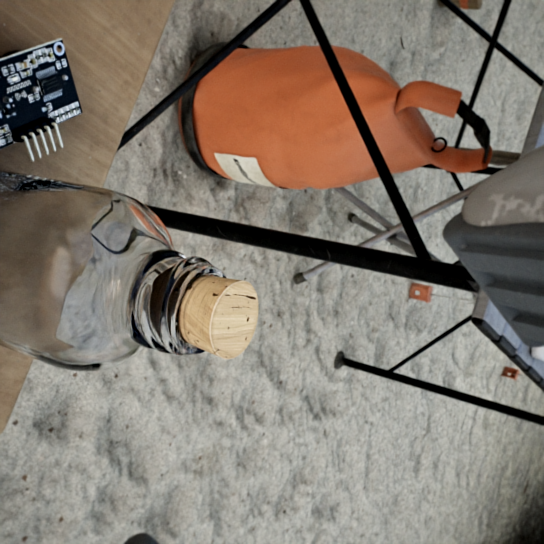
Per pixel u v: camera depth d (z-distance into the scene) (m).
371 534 2.454
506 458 3.717
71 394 1.247
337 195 1.852
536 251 0.058
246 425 1.709
